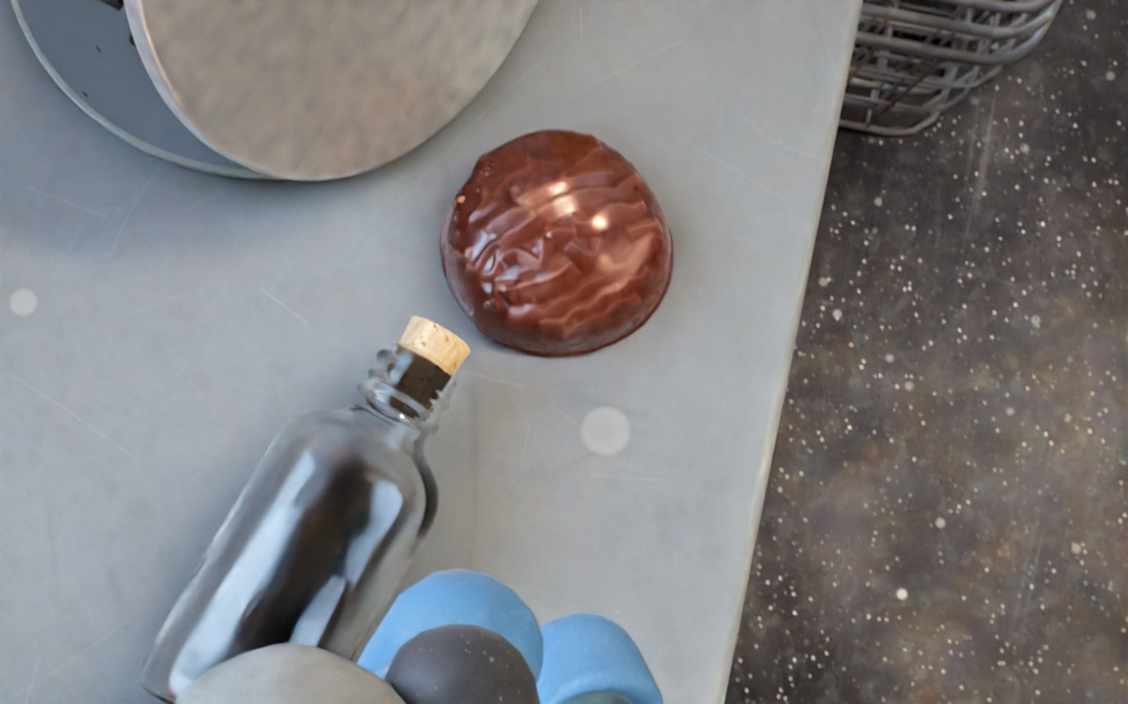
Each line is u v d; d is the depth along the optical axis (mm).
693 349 592
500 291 579
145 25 519
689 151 602
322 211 602
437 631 364
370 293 598
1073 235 1375
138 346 597
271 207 603
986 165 1385
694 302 594
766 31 607
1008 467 1351
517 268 578
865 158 1389
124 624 584
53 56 602
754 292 594
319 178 571
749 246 596
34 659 583
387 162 585
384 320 596
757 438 587
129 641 583
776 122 602
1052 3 1158
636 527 584
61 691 581
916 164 1387
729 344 592
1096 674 1326
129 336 598
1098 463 1349
